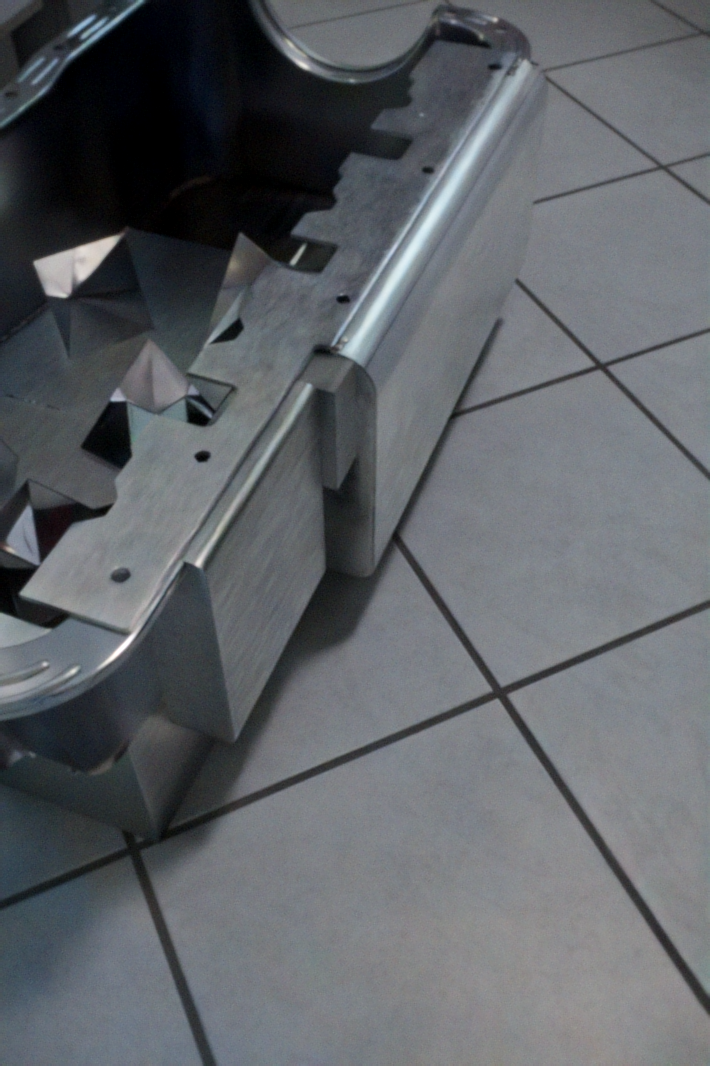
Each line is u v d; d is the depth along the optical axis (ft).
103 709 1.325
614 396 2.354
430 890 1.602
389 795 1.707
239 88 2.519
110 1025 1.475
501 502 2.140
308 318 1.520
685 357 2.443
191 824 1.680
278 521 1.430
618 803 1.695
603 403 2.339
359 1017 1.480
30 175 2.045
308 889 1.604
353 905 1.587
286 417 1.391
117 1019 1.480
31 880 1.616
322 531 1.650
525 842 1.652
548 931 1.559
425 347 1.713
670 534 2.079
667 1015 1.479
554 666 1.877
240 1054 1.449
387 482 1.720
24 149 2.006
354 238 1.656
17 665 1.130
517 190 2.098
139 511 1.269
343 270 1.599
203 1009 1.488
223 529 1.263
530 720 1.799
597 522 2.102
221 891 1.602
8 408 1.928
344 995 1.500
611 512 2.119
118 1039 1.462
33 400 1.957
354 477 1.658
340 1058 1.445
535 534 2.081
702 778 1.723
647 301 2.589
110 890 1.604
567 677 1.856
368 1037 1.462
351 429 1.557
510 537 2.076
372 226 1.679
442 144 1.851
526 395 2.359
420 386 1.757
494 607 1.961
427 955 1.537
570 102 3.275
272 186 2.668
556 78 3.385
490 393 2.364
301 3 3.786
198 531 1.257
